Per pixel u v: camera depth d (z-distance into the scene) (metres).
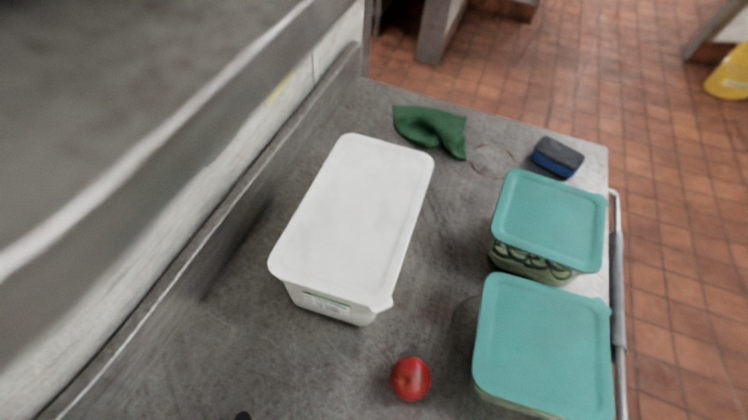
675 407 1.541
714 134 2.634
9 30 0.147
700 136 2.611
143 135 0.124
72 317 0.470
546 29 3.321
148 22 0.163
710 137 2.612
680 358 1.661
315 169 0.885
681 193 2.268
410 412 0.602
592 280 0.777
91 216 0.111
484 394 0.595
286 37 0.180
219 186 0.673
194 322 0.654
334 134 0.961
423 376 0.584
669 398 1.558
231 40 0.160
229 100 0.155
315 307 0.656
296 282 0.568
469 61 2.900
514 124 1.050
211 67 0.148
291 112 0.844
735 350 1.714
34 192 0.107
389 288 0.576
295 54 0.194
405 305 0.707
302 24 0.191
